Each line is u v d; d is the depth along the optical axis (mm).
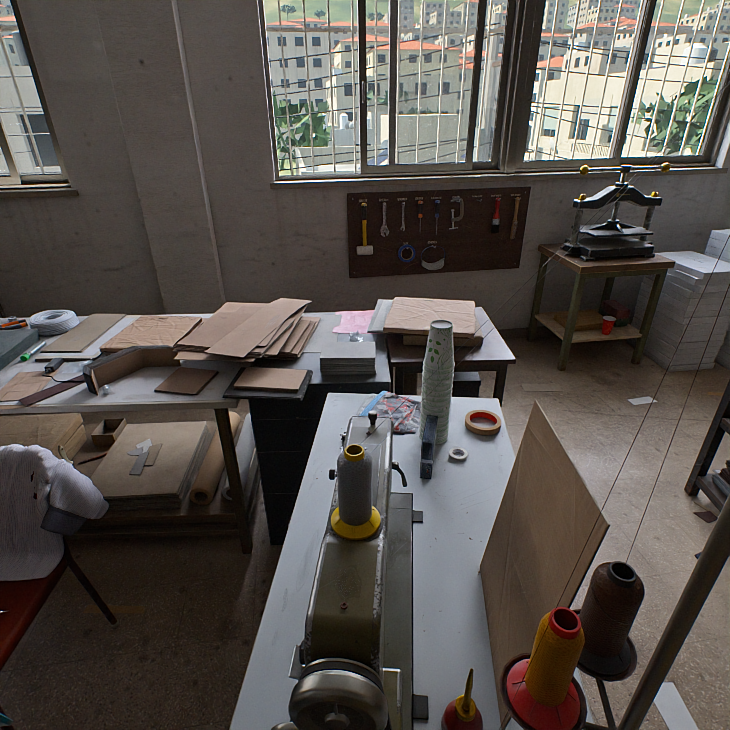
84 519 1341
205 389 1535
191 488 1908
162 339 1769
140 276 2996
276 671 762
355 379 1582
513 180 3027
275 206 2915
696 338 3034
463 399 1465
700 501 2109
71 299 3001
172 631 1613
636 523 2003
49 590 1280
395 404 1402
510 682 497
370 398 1452
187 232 2780
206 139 2690
